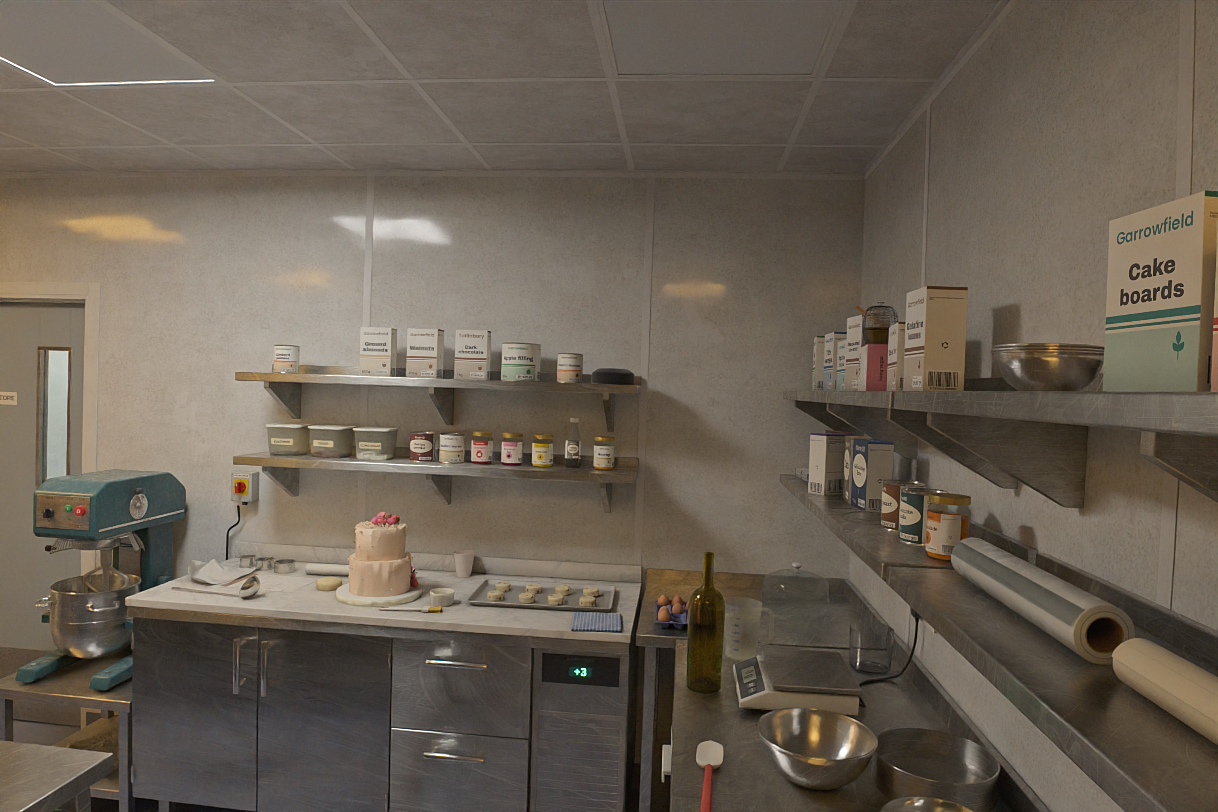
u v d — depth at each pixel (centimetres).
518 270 324.4
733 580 315.4
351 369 330.2
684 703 196.9
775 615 278.2
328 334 333.0
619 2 178.9
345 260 331.7
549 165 314.5
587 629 252.8
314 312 333.5
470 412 327.5
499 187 324.5
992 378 169.3
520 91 235.4
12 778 145.6
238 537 338.8
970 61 193.7
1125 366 87.6
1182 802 61.5
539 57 210.3
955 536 152.7
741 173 314.4
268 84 234.4
